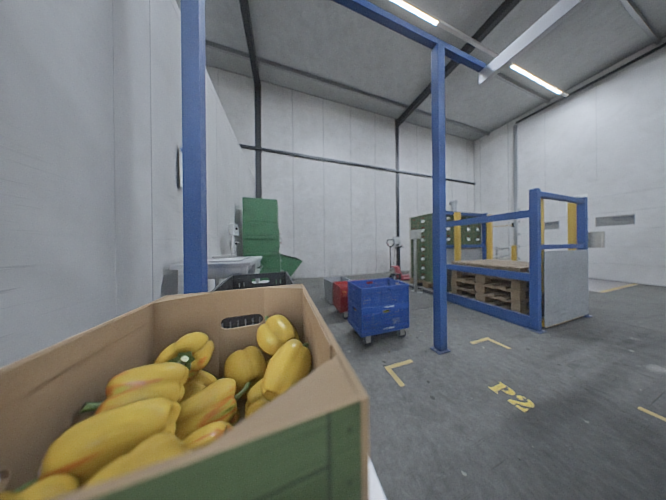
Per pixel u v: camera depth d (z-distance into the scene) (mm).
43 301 593
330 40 4147
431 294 3688
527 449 902
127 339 283
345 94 5641
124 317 275
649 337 1949
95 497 76
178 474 87
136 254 970
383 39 4137
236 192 3064
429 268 3868
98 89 778
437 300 1748
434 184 1769
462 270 2966
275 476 103
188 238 1034
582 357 1620
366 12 1492
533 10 3647
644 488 755
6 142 517
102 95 795
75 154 689
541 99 5793
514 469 823
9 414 160
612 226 4768
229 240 2640
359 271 6218
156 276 1120
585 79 5202
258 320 679
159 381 240
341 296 2438
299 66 4744
